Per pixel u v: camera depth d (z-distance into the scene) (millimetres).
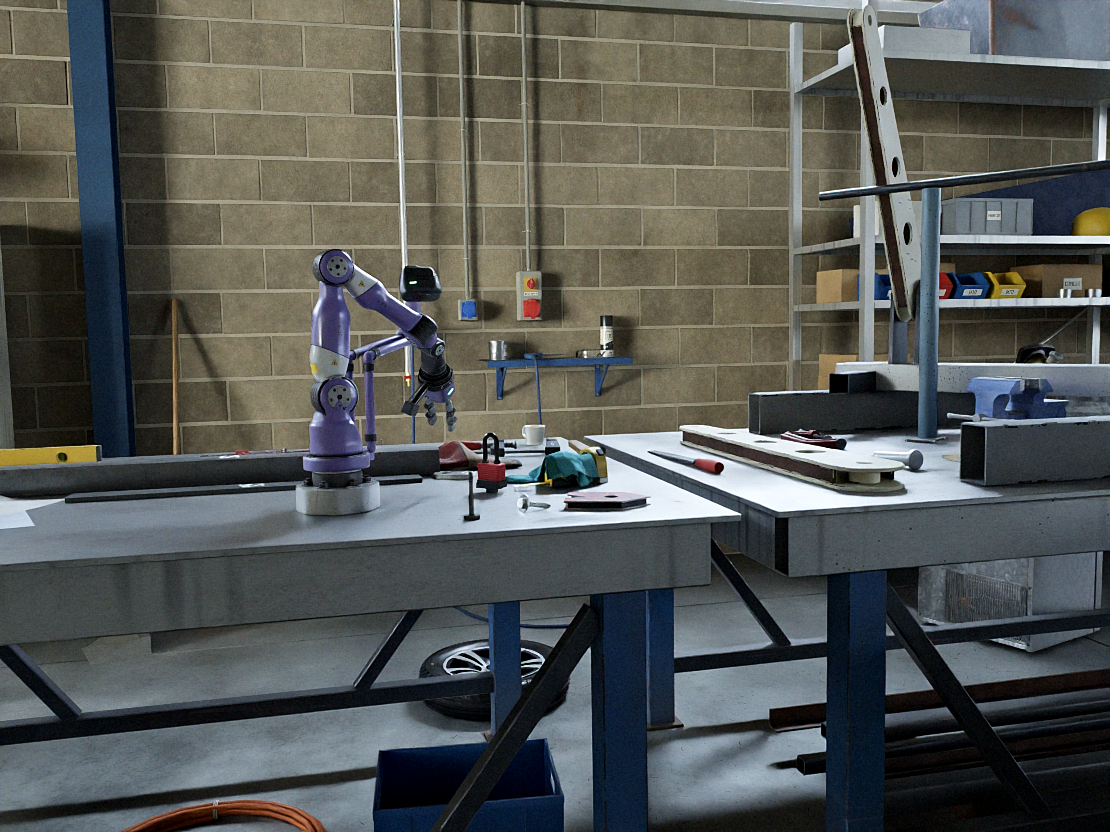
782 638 3033
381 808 2195
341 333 1743
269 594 1535
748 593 2992
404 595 1587
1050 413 2419
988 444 1895
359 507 1742
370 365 1932
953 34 4281
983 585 3641
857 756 1815
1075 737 2542
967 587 3699
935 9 4695
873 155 2677
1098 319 5278
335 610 1562
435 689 2778
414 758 2306
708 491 2099
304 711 2695
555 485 1976
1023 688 2926
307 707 2696
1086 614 3299
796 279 4836
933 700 2854
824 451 2132
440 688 2781
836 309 4452
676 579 1698
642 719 1705
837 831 1856
